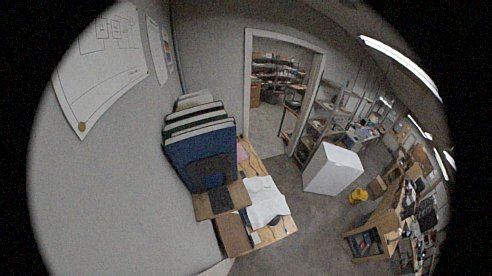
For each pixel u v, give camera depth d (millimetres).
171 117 298
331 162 1339
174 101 482
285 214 964
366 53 558
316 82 1143
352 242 1369
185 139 246
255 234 846
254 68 3609
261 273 1365
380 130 2275
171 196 245
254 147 2617
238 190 444
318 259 1400
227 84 985
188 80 821
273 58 3300
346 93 937
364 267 1110
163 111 300
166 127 270
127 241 77
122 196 93
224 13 365
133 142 134
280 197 1049
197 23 397
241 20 452
